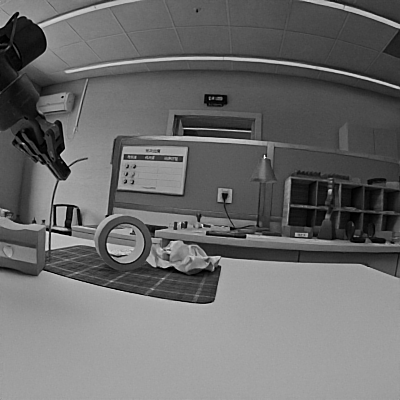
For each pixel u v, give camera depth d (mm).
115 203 1643
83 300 299
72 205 3327
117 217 479
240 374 175
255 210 1526
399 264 806
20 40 221
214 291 416
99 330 226
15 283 287
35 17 1895
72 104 3589
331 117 3081
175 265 529
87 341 197
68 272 403
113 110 3498
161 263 560
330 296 397
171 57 2998
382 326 241
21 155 3587
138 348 206
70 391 119
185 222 1125
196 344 229
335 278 536
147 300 344
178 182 1586
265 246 867
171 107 3378
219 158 1576
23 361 131
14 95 234
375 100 2997
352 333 238
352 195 1416
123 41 2672
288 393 143
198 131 6355
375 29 1756
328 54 2482
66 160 3550
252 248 897
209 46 2766
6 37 210
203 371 179
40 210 3564
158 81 3437
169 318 290
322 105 3108
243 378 169
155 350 207
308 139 3107
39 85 3688
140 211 1621
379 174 1427
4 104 229
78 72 3401
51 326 205
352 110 3043
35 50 250
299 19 2007
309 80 3153
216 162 1577
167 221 1594
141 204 1620
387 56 2108
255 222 1524
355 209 1268
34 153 315
